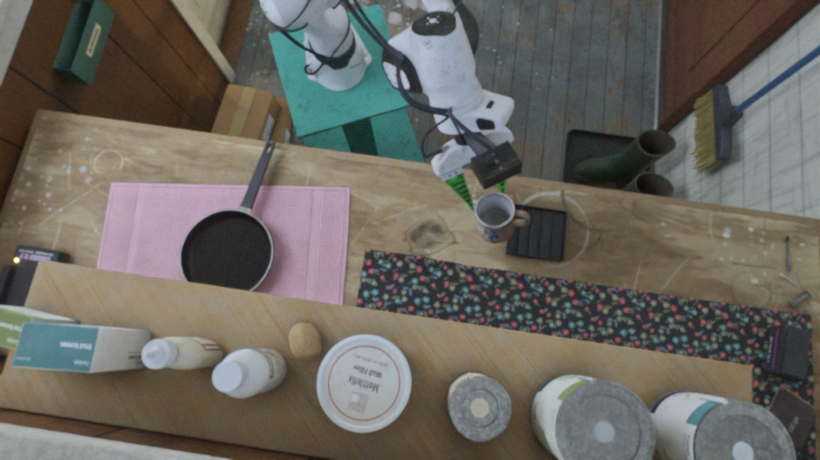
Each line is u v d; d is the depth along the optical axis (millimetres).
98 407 641
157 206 1094
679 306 1054
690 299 1057
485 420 577
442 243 1083
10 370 651
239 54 2190
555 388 592
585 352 662
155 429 636
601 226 1094
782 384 1019
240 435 635
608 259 1077
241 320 668
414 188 1111
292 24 1061
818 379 1023
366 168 1121
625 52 2208
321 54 1199
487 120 773
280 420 639
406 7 2252
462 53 726
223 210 1064
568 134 2085
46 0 1159
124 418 638
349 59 1276
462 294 1057
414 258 1073
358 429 558
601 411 533
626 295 1058
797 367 982
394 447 633
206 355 602
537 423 607
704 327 1044
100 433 598
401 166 1123
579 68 2188
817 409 1009
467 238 1086
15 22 1075
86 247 1075
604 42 2219
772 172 1334
